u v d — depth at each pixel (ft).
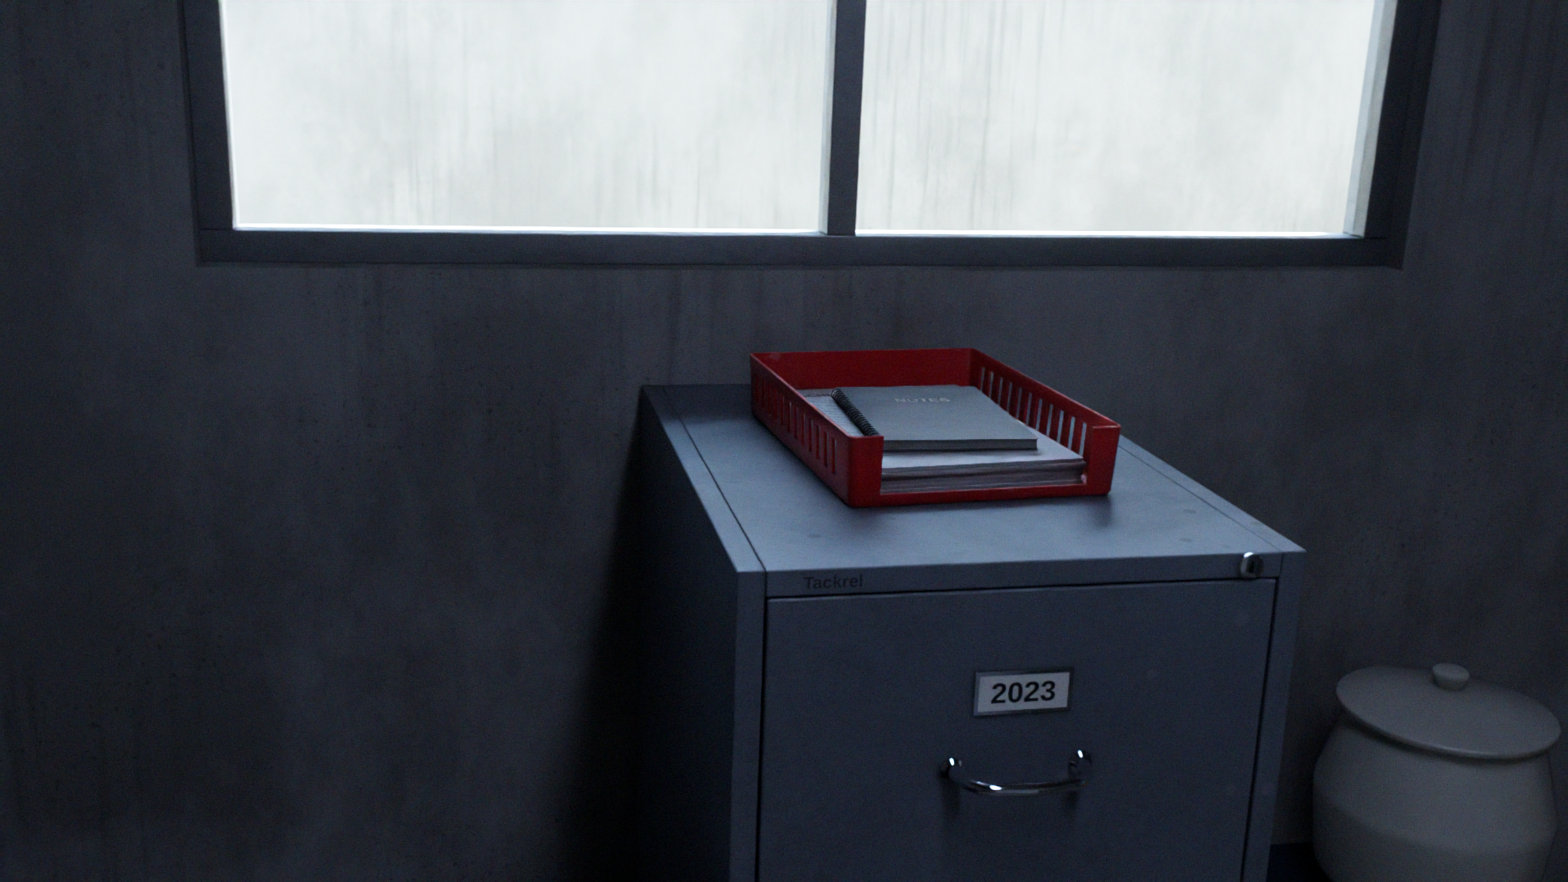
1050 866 4.221
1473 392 6.471
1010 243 6.006
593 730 6.062
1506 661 6.865
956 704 4.030
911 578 3.908
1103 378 6.112
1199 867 4.322
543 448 5.723
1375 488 6.498
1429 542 6.622
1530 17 6.077
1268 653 4.196
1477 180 6.216
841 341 5.850
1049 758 4.131
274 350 5.434
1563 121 6.224
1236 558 4.086
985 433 4.683
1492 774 5.718
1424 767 5.766
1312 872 6.479
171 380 5.391
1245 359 6.217
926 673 3.988
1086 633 4.053
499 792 6.050
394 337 5.506
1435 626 6.741
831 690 3.945
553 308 5.594
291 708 5.789
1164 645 4.111
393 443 5.605
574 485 5.785
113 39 5.074
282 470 5.549
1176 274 6.059
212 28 5.230
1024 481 4.564
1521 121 6.187
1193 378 6.192
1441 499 6.577
